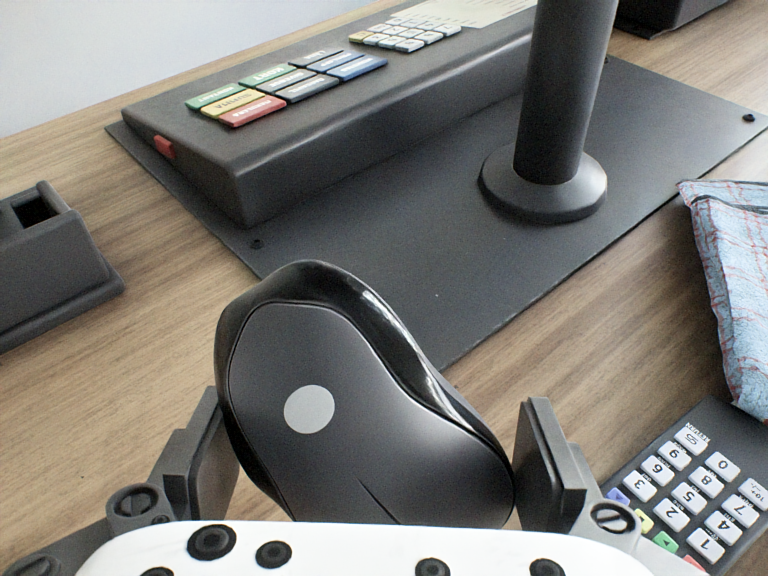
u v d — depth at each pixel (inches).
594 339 13.39
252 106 16.96
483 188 16.71
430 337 13.35
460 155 18.09
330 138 16.08
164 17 59.73
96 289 14.24
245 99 17.53
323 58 19.65
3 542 10.66
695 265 14.87
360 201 16.72
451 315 13.77
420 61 18.36
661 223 15.98
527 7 21.09
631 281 14.56
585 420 12.00
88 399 12.68
